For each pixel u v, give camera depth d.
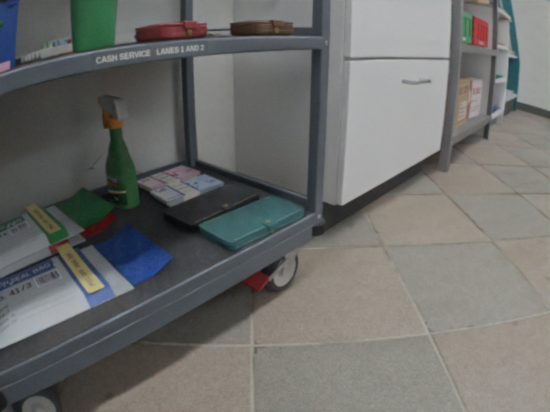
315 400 0.570
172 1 0.861
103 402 0.534
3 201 0.682
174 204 0.794
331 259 0.947
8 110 0.638
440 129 1.397
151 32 0.468
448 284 0.844
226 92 1.086
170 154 1.004
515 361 0.604
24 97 0.660
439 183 1.415
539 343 0.634
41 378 0.397
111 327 0.475
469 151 1.824
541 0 2.645
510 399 0.523
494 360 0.616
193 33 0.494
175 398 0.563
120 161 0.736
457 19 1.277
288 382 0.605
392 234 1.060
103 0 0.394
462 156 1.741
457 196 1.305
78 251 0.592
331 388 0.592
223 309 0.773
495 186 1.402
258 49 0.538
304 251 0.980
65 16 0.668
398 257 0.953
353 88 0.868
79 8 0.387
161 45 0.422
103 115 0.743
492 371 0.592
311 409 0.554
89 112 0.797
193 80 0.932
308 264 0.927
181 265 0.597
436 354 0.650
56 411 0.457
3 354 0.374
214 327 0.724
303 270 0.904
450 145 1.479
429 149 1.354
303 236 0.761
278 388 0.593
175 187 0.840
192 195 0.817
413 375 0.608
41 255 0.591
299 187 1.044
